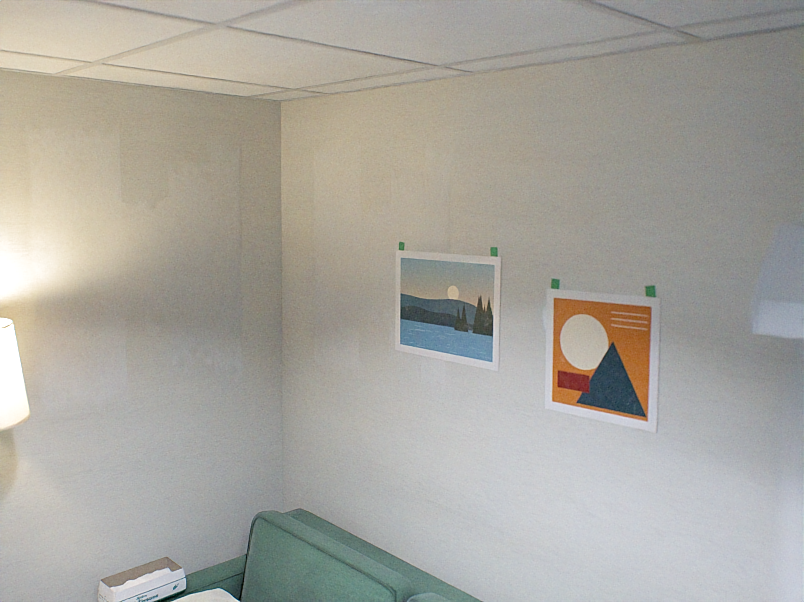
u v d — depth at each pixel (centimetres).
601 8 128.8
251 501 271.8
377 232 231.1
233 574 249.8
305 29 149.5
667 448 166.6
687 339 161.3
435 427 219.2
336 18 140.0
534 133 186.0
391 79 210.4
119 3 131.5
